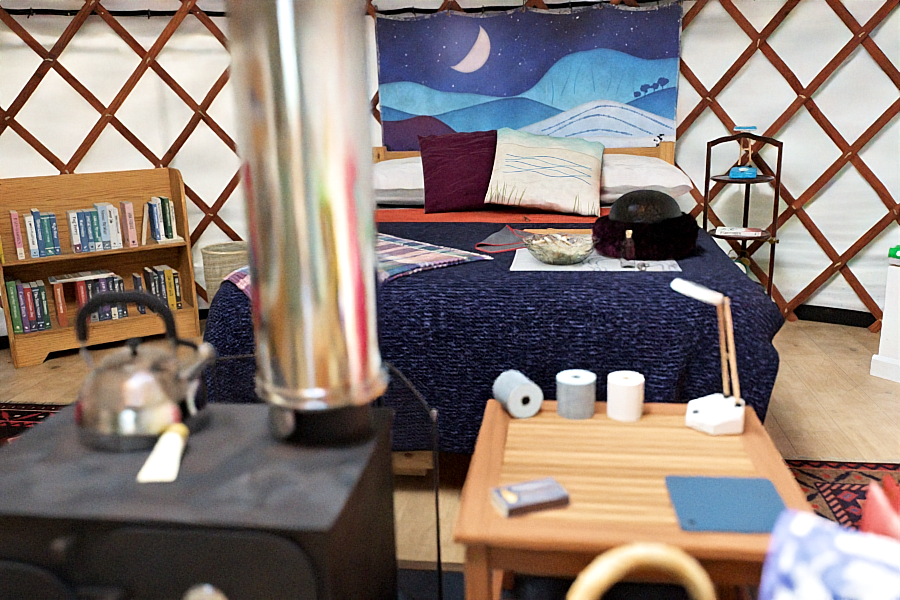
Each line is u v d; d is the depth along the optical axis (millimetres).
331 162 1082
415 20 3825
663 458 1432
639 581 1803
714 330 1957
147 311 3751
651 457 1437
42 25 3542
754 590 1759
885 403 2803
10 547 1053
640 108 3768
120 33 3645
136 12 3665
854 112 3497
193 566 1007
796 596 796
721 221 3853
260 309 1153
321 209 1091
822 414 2723
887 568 768
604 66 3737
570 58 3754
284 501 1038
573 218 3112
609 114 3802
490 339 2040
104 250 3539
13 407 2964
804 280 3759
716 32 3697
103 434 1190
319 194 1085
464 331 2046
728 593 1713
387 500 1320
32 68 3550
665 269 2112
